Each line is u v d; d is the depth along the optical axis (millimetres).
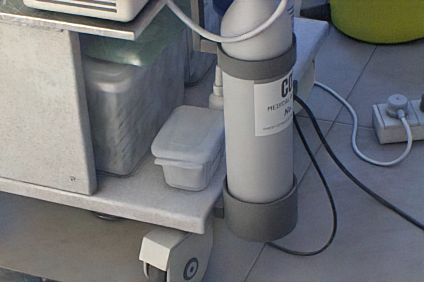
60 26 1652
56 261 2175
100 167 2065
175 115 2037
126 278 2122
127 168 2055
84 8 1624
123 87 2104
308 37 2327
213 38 1714
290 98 1797
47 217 2277
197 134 1964
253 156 1828
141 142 2101
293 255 2128
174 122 2013
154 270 1998
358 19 2607
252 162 1835
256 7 1702
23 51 1878
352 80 2537
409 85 2502
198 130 2122
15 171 2043
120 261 2158
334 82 2538
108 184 2025
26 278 848
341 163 2231
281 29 1714
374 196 2216
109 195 2002
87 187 1994
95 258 2171
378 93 2491
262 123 1790
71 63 1852
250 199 1879
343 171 2231
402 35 2602
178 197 1980
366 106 2459
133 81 1909
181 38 2194
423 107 2338
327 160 2332
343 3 2615
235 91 1773
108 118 2034
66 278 2137
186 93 2217
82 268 2153
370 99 2477
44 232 2243
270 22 1685
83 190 2001
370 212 2199
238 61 1730
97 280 2125
